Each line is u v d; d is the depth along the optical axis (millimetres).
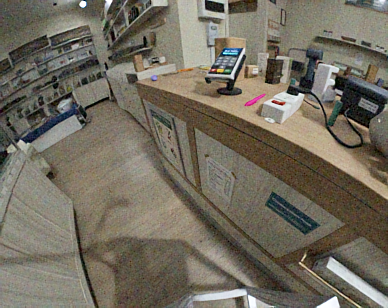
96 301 522
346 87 278
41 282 273
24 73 1920
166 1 913
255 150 326
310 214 270
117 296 579
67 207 907
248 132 318
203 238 911
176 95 490
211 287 655
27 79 2062
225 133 385
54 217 668
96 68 3448
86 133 2291
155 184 1309
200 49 1285
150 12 1045
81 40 2676
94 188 1285
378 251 131
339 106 236
